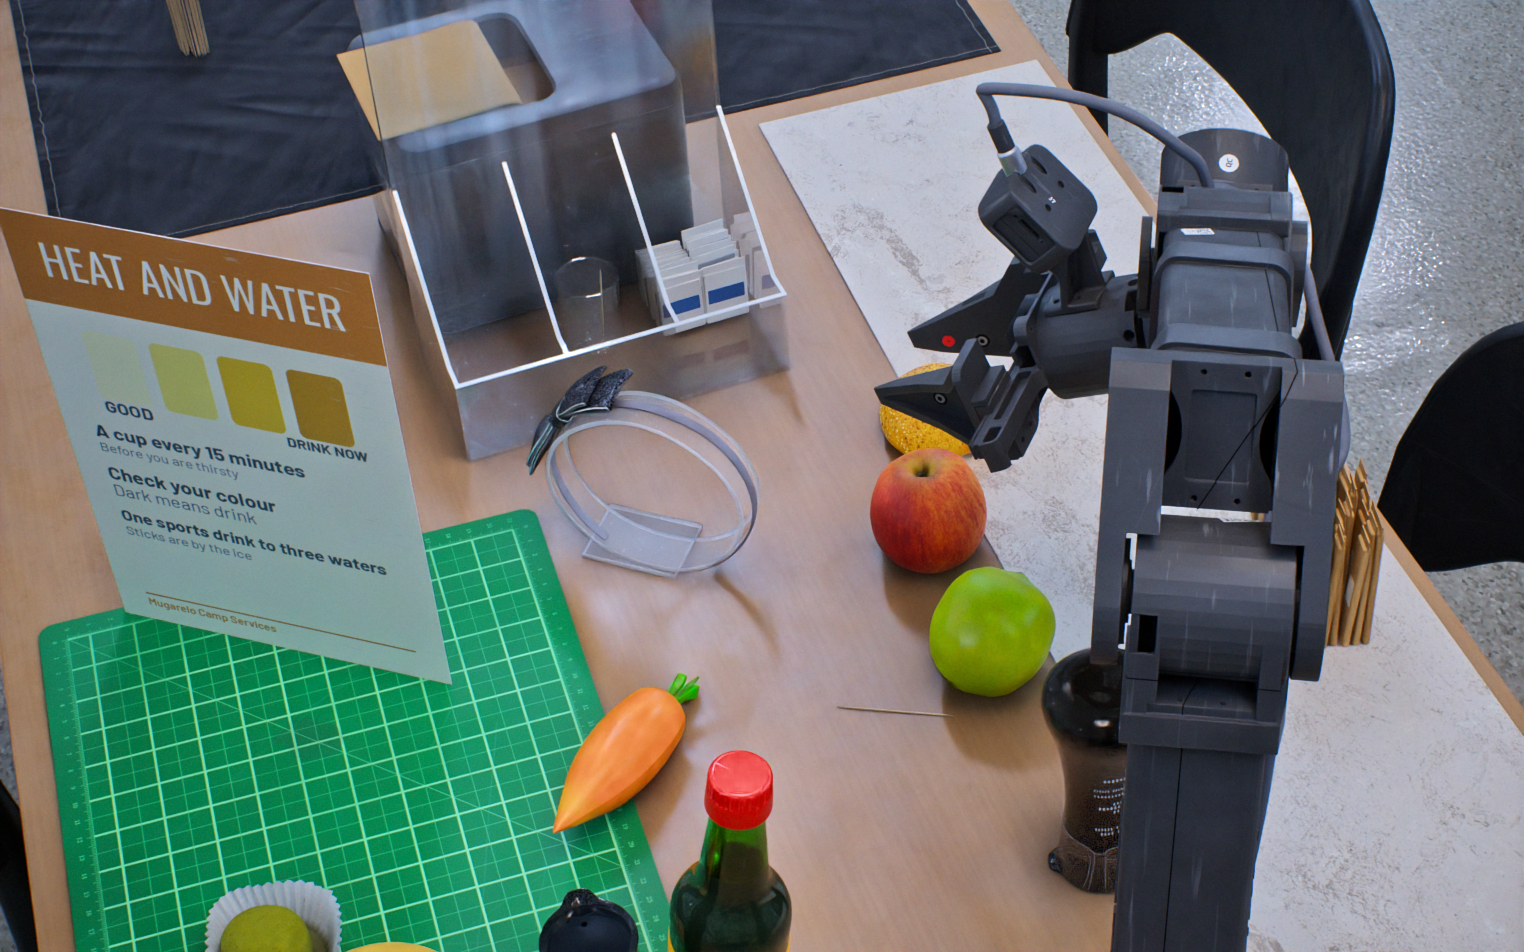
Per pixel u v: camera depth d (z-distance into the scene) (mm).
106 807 1372
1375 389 2667
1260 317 986
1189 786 956
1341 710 1382
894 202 1733
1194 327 959
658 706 1359
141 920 1315
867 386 1598
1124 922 993
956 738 1383
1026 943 1282
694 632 1450
